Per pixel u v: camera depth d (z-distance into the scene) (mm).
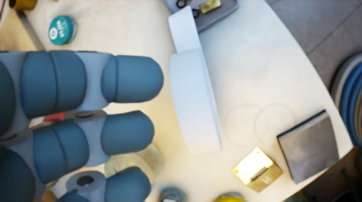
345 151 308
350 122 870
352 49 980
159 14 338
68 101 78
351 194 1150
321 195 1216
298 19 1041
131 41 359
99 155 107
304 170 311
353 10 918
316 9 995
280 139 320
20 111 61
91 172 118
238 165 361
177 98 223
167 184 405
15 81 57
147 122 119
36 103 65
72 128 96
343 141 307
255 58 319
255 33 311
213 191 386
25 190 59
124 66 93
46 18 390
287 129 330
